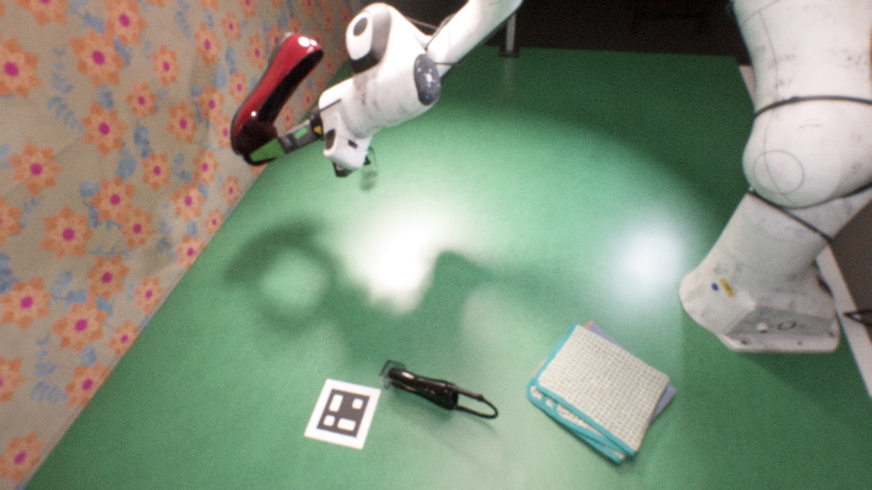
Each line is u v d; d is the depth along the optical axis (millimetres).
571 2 3360
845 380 658
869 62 444
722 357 694
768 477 582
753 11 493
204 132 882
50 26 590
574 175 997
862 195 540
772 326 686
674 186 952
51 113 605
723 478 585
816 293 654
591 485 590
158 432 675
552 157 1044
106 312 726
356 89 666
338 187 1024
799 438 610
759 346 691
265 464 634
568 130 1109
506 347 730
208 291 848
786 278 622
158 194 795
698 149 1028
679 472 593
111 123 691
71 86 626
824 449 599
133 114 726
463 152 1079
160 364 752
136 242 764
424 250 880
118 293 743
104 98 675
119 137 707
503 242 880
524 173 1013
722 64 1267
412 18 2142
